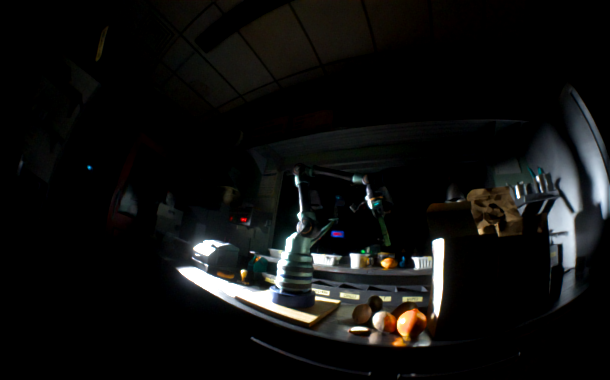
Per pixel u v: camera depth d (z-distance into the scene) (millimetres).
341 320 456
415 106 943
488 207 512
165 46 1266
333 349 315
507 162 739
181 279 623
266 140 1354
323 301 615
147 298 723
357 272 836
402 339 291
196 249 904
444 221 482
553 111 273
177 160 2043
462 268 302
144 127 2864
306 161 1466
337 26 1229
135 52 1184
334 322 439
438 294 325
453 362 176
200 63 1626
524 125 573
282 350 335
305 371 305
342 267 884
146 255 882
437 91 1187
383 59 1480
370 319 457
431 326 301
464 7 624
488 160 829
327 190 5434
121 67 1304
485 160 840
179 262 819
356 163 1300
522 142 693
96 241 1746
